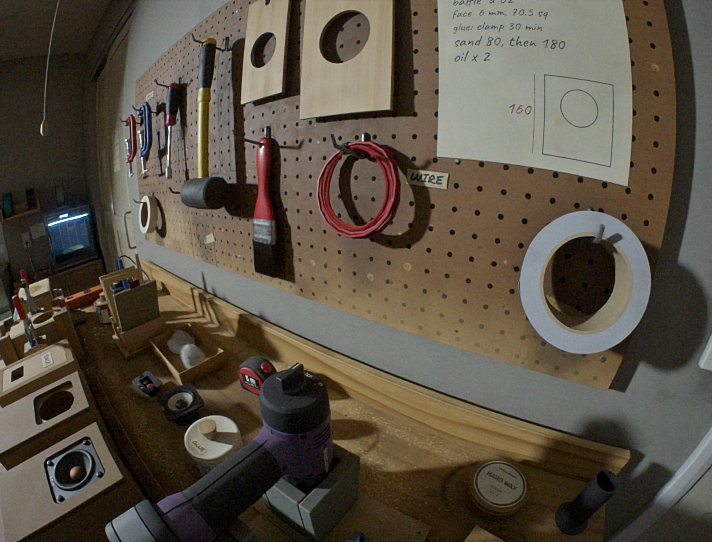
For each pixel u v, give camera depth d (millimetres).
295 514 231
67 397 284
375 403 462
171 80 541
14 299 301
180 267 806
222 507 153
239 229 529
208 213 578
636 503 257
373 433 418
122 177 1060
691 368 197
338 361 478
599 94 180
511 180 261
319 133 368
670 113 142
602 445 272
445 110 272
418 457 373
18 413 201
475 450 376
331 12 280
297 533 257
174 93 508
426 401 402
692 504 186
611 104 177
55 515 121
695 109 131
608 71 165
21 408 210
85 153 1533
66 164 1512
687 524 186
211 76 400
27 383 252
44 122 410
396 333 433
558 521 241
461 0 212
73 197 1643
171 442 363
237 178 490
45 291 518
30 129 1149
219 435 326
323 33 301
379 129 321
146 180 754
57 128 1345
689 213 172
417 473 348
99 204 1586
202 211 591
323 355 495
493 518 263
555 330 210
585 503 214
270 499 256
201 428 311
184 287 758
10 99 902
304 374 233
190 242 665
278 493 230
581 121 201
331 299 448
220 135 485
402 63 277
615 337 180
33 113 1121
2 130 941
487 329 324
